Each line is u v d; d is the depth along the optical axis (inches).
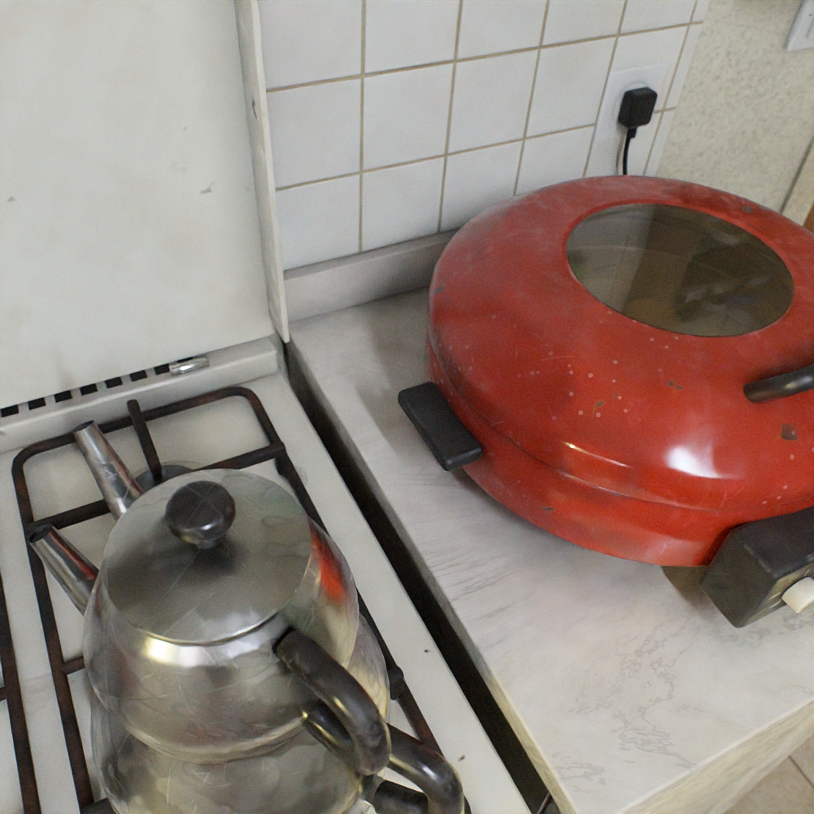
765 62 38.32
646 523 22.85
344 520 28.69
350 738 14.62
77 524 27.94
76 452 30.26
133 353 30.16
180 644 13.64
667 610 25.36
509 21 29.92
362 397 31.43
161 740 14.44
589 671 23.75
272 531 14.71
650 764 21.91
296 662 13.67
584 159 36.71
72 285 27.23
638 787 21.45
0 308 26.55
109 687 14.58
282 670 14.35
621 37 32.87
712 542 23.24
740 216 27.85
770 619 25.34
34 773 22.02
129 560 14.19
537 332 23.20
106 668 14.51
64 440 29.91
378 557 27.66
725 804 45.89
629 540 23.56
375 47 28.10
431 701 24.11
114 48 23.10
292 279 32.83
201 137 26.01
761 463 21.40
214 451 30.67
